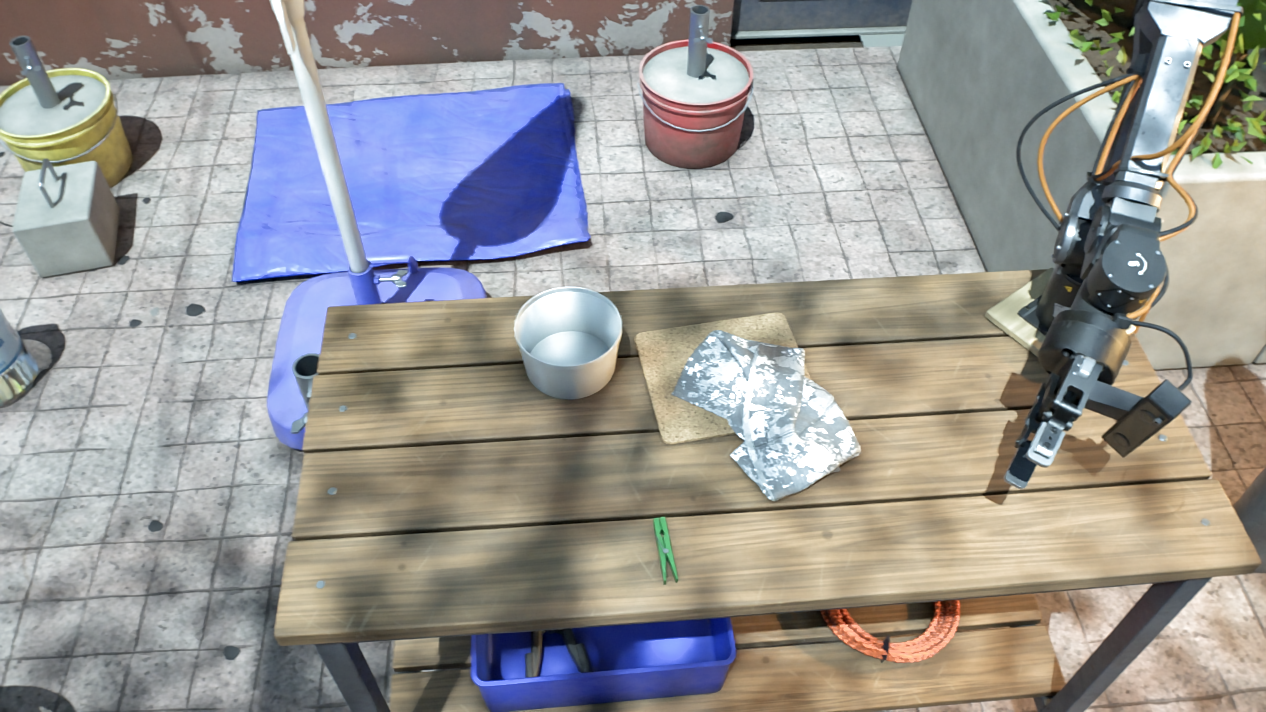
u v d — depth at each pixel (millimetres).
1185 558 1015
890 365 1179
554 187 2373
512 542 1024
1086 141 1746
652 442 1106
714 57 2413
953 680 1417
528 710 1386
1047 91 1876
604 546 1022
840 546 1024
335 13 2578
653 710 1388
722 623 1373
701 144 2371
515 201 2343
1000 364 1182
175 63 2647
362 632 962
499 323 1218
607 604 980
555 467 1084
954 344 1201
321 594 984
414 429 1115
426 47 2676
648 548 1021
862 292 1257
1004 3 2032
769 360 1163
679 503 1056
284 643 968
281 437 1862
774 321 1218
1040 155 1138
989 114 2140
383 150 2464
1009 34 2019
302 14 1403
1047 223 1909
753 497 1061
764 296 1251
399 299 1977
